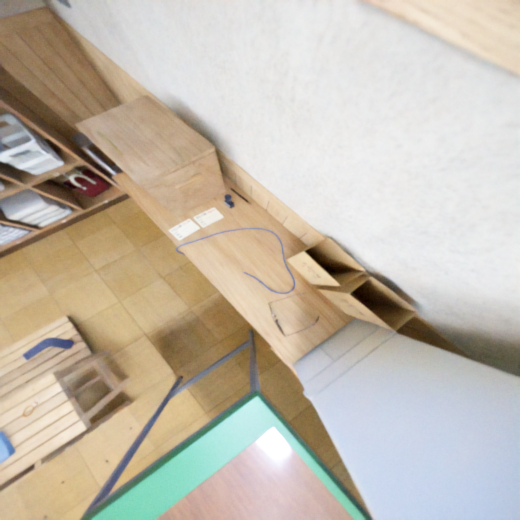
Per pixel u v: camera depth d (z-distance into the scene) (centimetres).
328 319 50.4
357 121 19.8
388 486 18.9
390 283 38.2
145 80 54.4
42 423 73.6
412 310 36.3
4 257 136.0
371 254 35.7
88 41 65.8
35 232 130.1
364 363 35.5
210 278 53.5
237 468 46.2
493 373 22.7
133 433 105.9
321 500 44.5
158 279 132.0
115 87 87.5
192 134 42.2
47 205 118.1
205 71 31.9
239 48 23.7
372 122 18.8
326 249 44.2
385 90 16.2
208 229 58.1
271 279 53.6
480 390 21.9
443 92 13.9
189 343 119.8
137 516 43.6
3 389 108.7
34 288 129.5
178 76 39.4
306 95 21.8
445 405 22.4
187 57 32.6
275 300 51.8
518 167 13.9
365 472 20.8
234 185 62.9
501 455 16.7
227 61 26.7
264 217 59.4
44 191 109.5
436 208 20.4
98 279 131.6
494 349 30.1
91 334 121.0
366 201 26.9
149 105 44.8
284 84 22.8
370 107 18.0
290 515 43.7
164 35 32.8
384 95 16.5
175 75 40.0
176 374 114.7
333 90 19.3
